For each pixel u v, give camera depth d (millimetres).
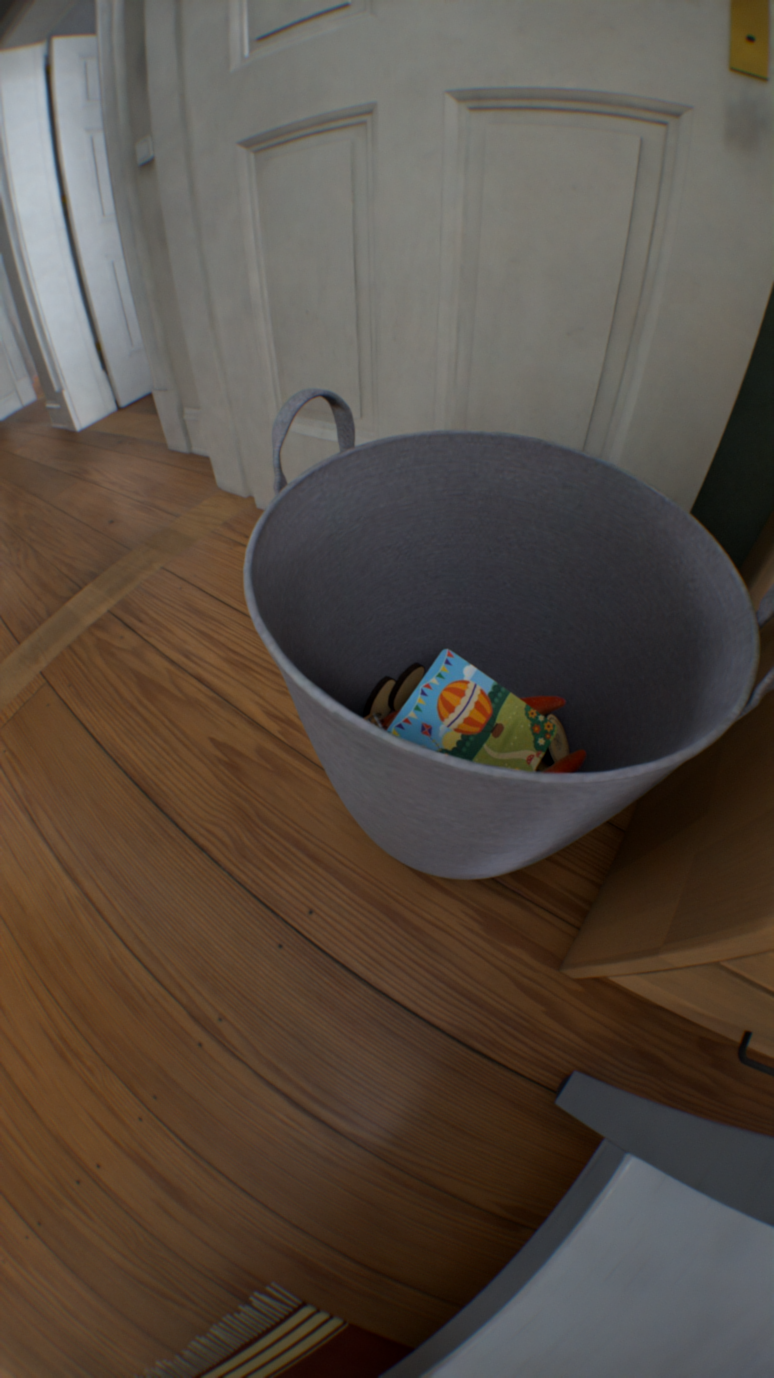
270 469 931
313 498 406
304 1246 289
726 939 216
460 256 406
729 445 522
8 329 1869
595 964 404
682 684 388
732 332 300
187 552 980
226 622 844
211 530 1028
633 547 446
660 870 395
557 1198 325
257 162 358
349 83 206
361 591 553
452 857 400
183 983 490
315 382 695
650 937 325
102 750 683
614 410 472
